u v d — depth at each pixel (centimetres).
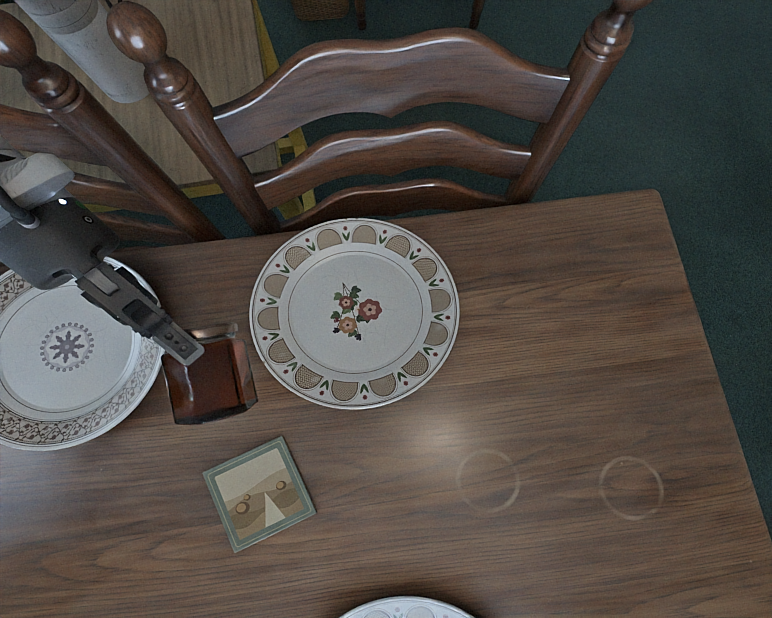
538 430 48.8
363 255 52.7
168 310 52.1
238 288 52.7
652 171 139.6
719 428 48.9
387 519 46.7
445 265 50.9
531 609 44.7
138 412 49.3
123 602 44.9
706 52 150.2
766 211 136.3
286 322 50.5
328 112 40.9
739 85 147.1
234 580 45.4
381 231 52.2
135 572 45.5
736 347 126.3
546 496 47.2
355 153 47.9
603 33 33.5
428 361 48.6
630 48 150.6
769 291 130.3
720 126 143.4
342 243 52.4
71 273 30.8
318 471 47.8
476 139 47.4
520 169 52.3
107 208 70.4
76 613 44.7
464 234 54.3
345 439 48.6
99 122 36.6
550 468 47.9
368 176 139.2
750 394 123.2
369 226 52.3
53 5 52.4
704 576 45.4
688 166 140.0
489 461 48.1
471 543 46.2
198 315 51.9
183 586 45.2
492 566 45.6
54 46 72.7
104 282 28.6
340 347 50.1
